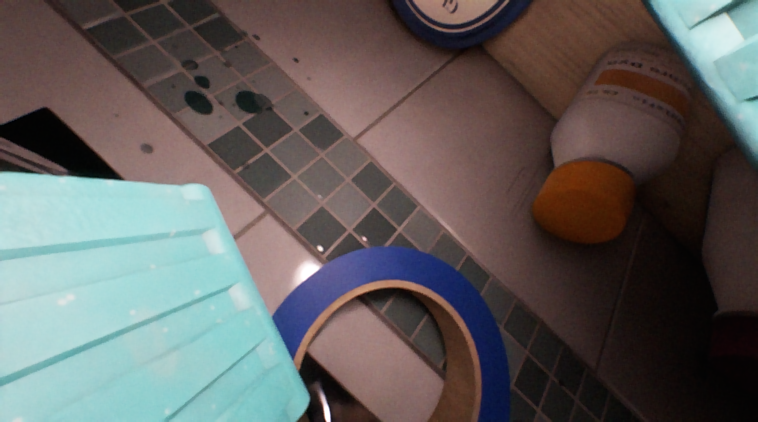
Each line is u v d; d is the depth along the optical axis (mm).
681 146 203
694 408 204
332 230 157
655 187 233
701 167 203
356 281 106
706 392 212
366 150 182
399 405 141
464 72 236
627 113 135
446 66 232
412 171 187
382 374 143
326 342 139
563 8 193
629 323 209
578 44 201
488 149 217
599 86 152
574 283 203
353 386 137
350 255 107
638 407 188
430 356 153
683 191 222
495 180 209
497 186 208
